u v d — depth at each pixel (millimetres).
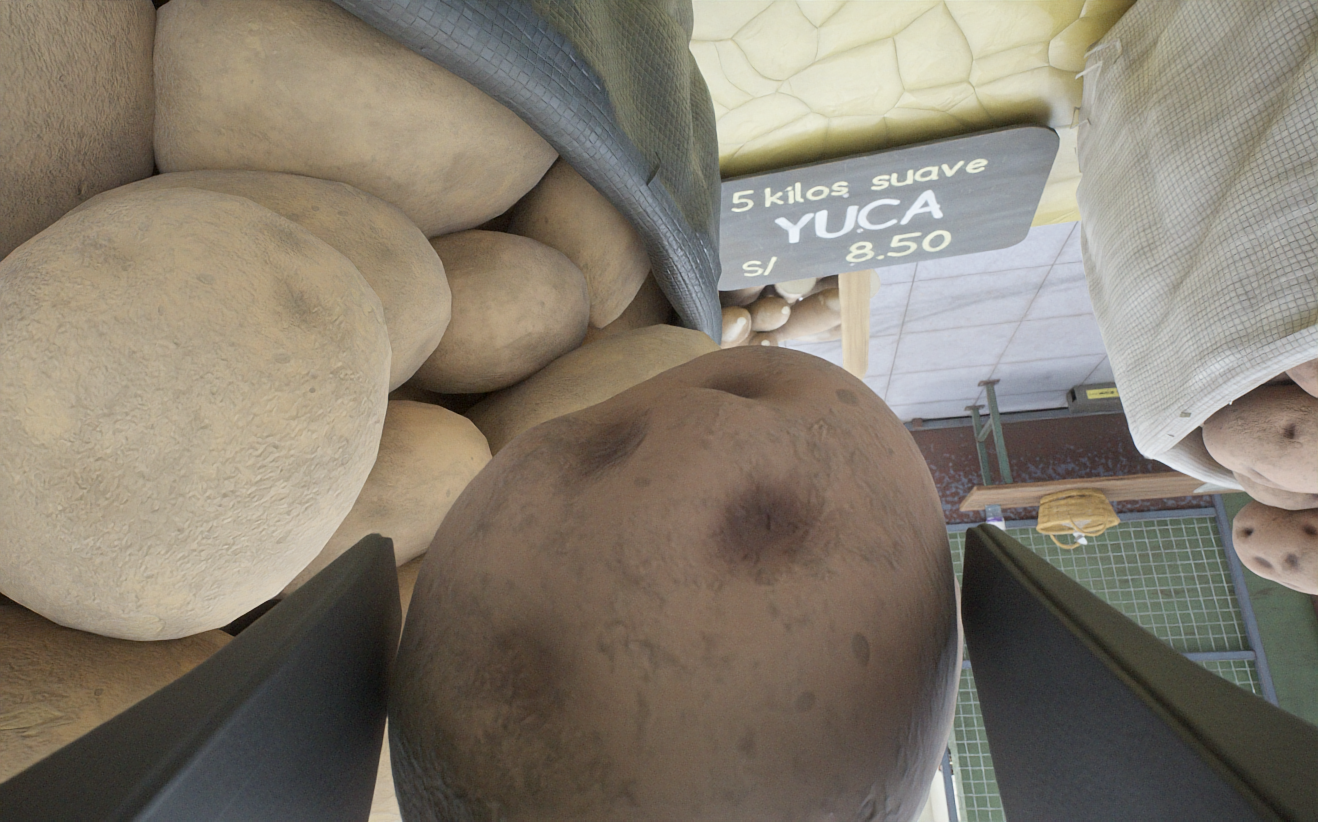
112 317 119
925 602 78
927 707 77
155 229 126
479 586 75
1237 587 3282
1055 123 551
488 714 70
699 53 481
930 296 2569
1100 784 64
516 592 73
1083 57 495
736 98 518
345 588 80
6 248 177
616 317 337
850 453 80
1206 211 370
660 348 247
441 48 179
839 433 81
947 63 497
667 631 66
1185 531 3452
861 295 763
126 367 120
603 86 210
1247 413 388
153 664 150
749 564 71
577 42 200
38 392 119
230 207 133
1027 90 519
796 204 609
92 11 165
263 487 133
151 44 182
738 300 996
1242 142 353
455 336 232
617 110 220
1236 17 356
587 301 289
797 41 474
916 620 76
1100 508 3102
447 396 295
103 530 129
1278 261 331
